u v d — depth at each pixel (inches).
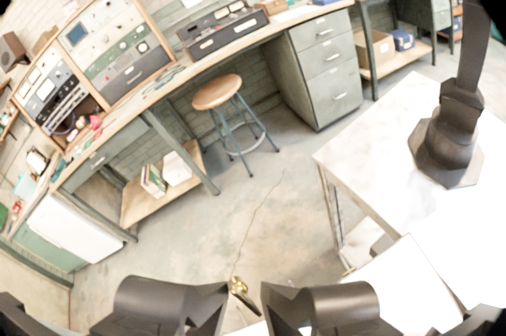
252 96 73.34
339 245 34.34
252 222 54.09
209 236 56.62
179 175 61.13
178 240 59.87
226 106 72.79
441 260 10.25
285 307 2.78
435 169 13.64
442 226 11.44
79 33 34.06
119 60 42.39
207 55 40.35
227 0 50.43
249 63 65.39
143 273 57.47
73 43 34.83
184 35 42.22
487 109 38.15
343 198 47.77
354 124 20.37
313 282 39.76
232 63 63.79
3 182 51.29
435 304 6.70
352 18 62.43
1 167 49.94
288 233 48.54
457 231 10.55
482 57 5.52
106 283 60.58
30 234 49.15
